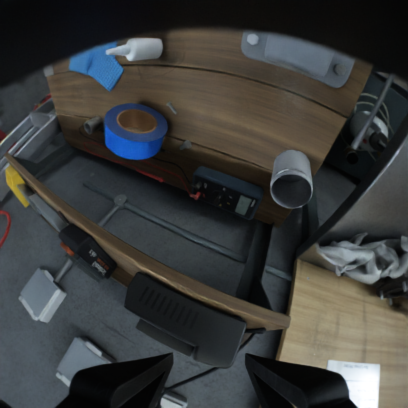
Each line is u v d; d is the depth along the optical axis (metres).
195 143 0.373
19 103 0.842
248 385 0.239
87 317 0.285
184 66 0.256
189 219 0.504
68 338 0.240
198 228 0.488
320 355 0.250
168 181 0.493
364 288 0.359
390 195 0.200
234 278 0.403
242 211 0.401
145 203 0.522
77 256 0.234
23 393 0.120
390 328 0.266
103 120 0.426
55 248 0.369
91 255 0.248
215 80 0.256
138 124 0.349
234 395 0.223
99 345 0.252
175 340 0.190
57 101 0.433
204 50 0.222
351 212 0.262
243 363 0.272
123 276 0.327
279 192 0.306
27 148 0.435
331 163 0.818
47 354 0.198
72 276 0.336
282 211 0.398
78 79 0.340
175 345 0.185
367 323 0.288
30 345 0.193
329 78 0.171
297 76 0.200
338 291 0.355
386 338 0.249
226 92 0.265
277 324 0.180
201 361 0.163
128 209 0.490
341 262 0.312
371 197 0.223
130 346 0.268
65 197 0.489
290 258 0.455
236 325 0.197
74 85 0.360
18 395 0.113
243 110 0.277
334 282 0.373
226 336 0.186
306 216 0.484
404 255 0.210
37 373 0.161
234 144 0.333
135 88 0.318
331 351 0.253
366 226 0.262
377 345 0.241
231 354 0.170
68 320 0.266
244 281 0.358
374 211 0.234
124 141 0.269
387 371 0.187
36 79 0.882
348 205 0.267
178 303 0.210
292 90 0.219
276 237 0.499
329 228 0.313
